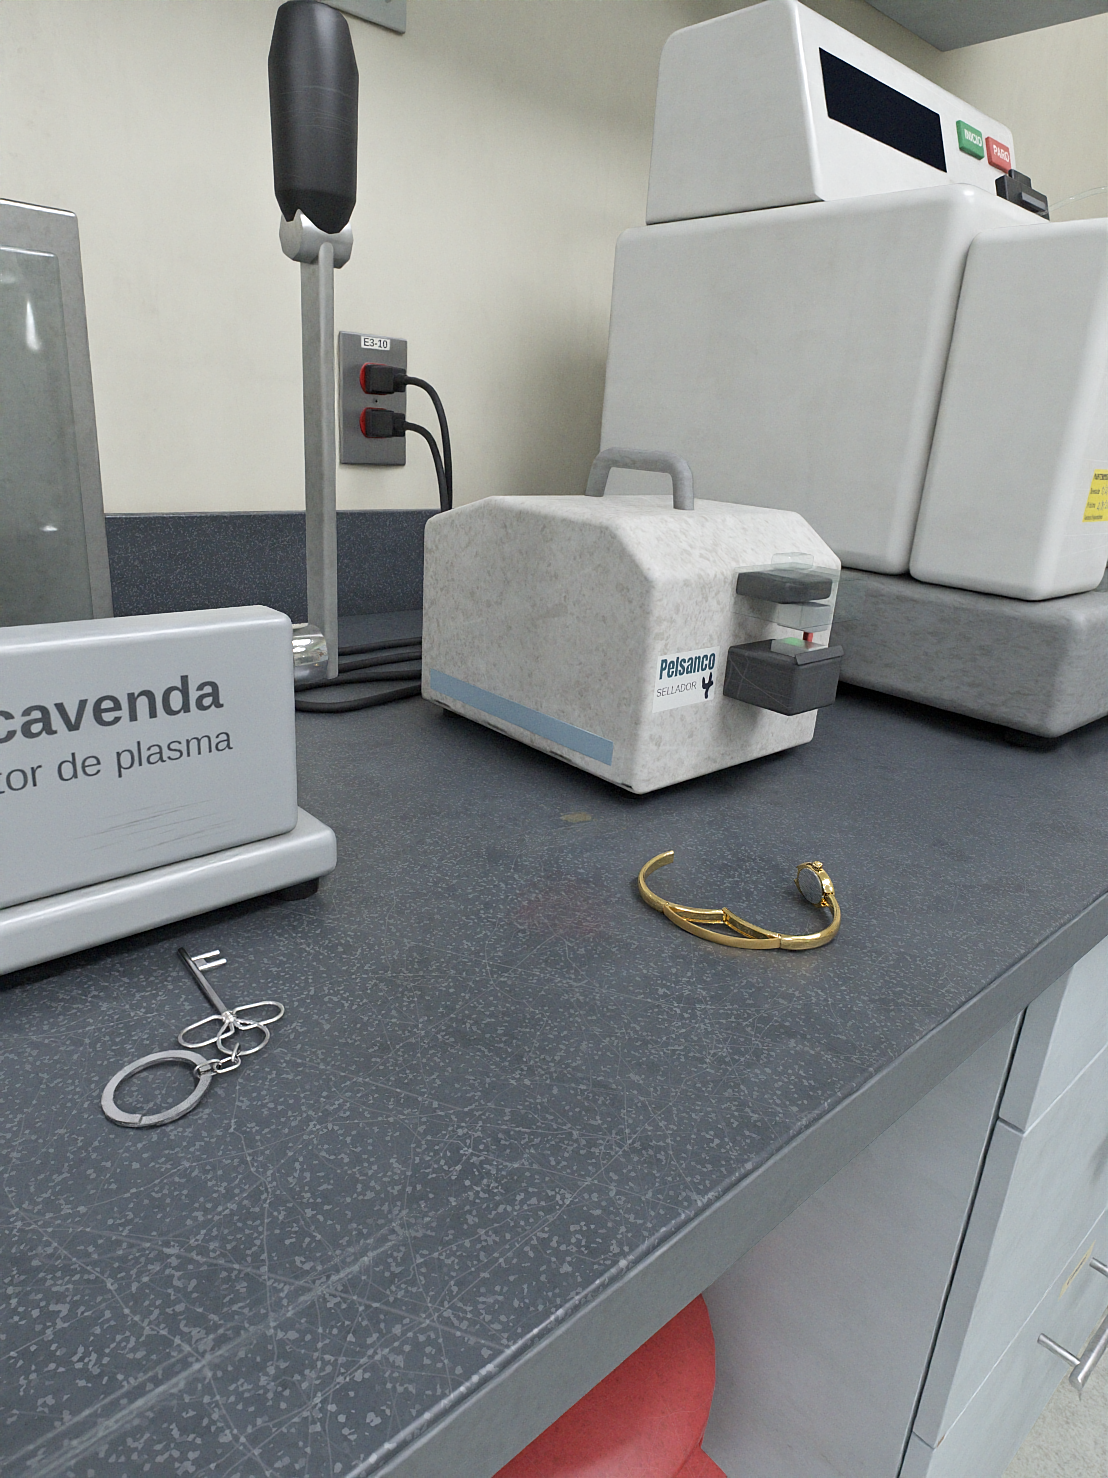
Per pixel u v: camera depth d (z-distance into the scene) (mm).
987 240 590
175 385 754
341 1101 272
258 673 340
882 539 676
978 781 570
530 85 891
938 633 657
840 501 696
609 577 474
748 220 715
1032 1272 722
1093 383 563
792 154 687
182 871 339
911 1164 633
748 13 694
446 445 802
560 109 920
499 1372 201
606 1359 229
